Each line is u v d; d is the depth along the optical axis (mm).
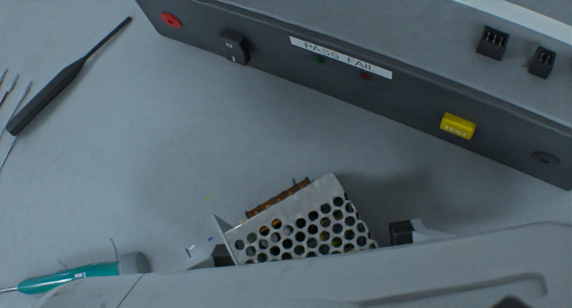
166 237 261
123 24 312
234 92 284
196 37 281
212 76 290
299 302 118
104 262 251
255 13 229
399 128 261
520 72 197
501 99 196
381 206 248
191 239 259
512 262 144
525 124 195
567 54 196
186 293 161
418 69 206
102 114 295
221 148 273
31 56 322
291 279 161
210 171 270
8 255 273
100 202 275
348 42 216
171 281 172
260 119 276
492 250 155
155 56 302
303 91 277
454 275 144
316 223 212
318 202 215
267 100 279
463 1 212
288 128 271
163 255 258
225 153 272
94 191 278
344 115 268
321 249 239
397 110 246
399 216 245
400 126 261
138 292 166
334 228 216
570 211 230
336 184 217
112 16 320
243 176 266
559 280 127
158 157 278
